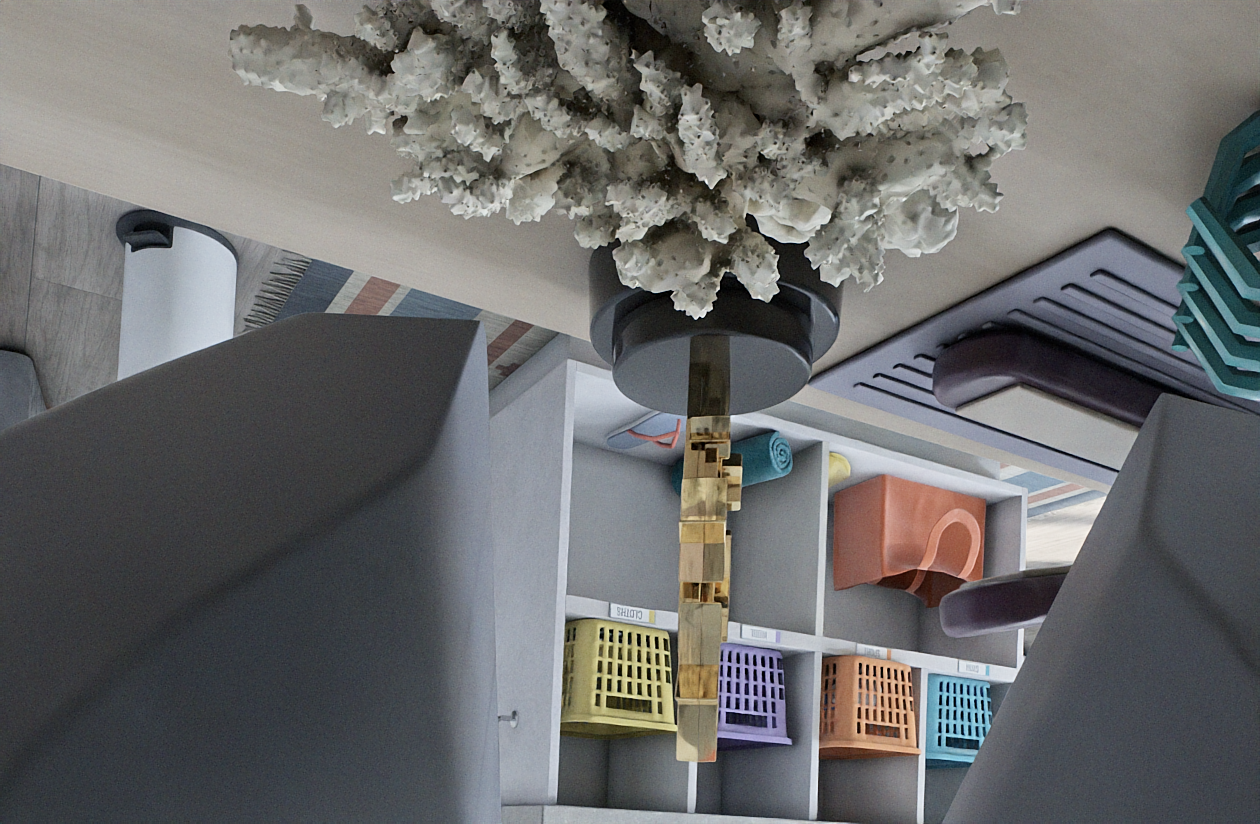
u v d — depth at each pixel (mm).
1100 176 272
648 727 1909
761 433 2105
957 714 2323
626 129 191
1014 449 446
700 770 2324
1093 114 250
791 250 288
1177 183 274
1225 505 51
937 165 189
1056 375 348
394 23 193
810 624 2126
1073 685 53
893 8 165
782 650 2117
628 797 2137
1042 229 296
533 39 195
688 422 307
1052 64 235
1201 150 261
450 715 64
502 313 354
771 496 2258
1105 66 235
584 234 208
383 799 58
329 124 263
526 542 1951
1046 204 285
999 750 72
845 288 330
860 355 370
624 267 205
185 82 251
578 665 1870
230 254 1720
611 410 2021
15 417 2107
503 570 2032
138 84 252
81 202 1616
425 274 331
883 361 371
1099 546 63
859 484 2365
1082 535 3058
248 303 1903
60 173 288
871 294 333
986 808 64
